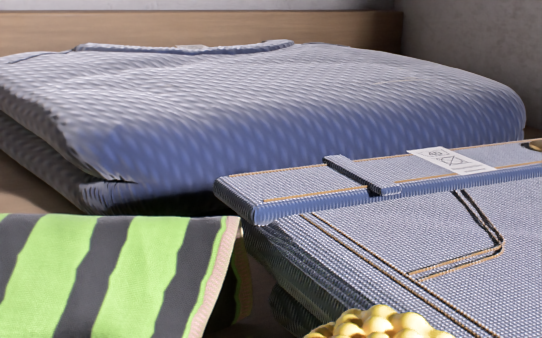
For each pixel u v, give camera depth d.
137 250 0.265
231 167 0.377
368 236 0.275
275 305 0.283
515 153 0.375
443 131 0.460
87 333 0.252
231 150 0.378
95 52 0.515
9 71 0.464
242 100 0.410
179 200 0.365
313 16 0.687
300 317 0.273
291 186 0.304
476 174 0.340
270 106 0.409
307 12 0.683
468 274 0.251
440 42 0.711
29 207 0.387
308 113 0.414
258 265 0.343
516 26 0.638
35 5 0.567
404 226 0.286
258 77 0.465
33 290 0.249
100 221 0.267
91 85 0.421
